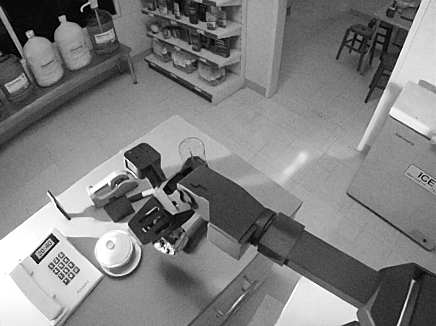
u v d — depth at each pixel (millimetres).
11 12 1818
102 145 2215
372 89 2339
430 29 1187
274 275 1507
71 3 2154
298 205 783
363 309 226
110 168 895
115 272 657
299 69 2852
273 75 2348
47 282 602
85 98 2665
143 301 623
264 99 2520
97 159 2117
